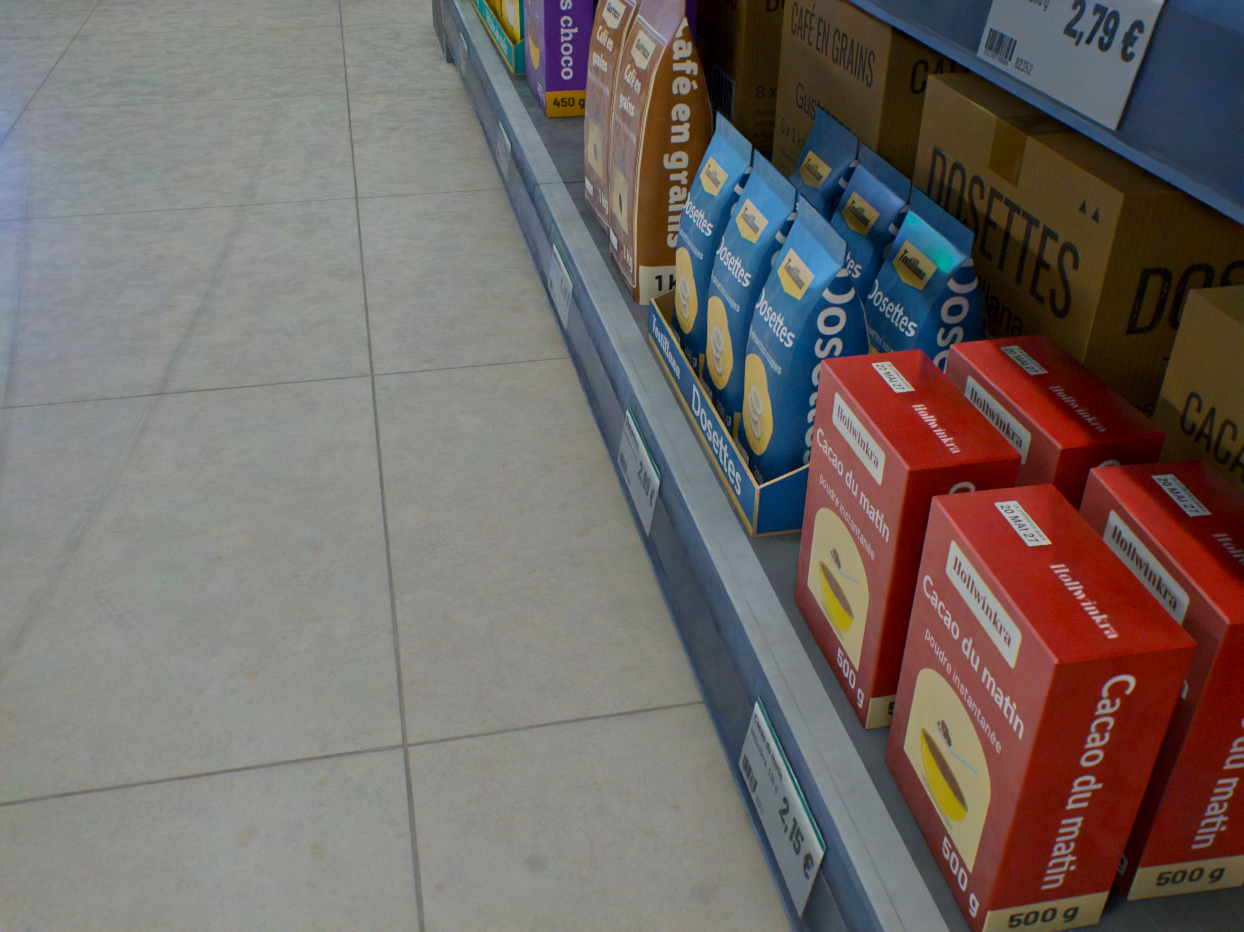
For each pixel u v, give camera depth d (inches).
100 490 46.81
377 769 34.78
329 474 47.93
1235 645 20.51
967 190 39.57
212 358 56.21
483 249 67.61
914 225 34.14
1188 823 23.03
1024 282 36.70
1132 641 19.75
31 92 93.27
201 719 36.41
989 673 21.66
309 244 67.99
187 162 79.68
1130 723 20.50
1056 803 21.30
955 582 22.68
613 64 49.62
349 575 42.44
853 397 26.59
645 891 31.31
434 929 30.29
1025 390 26.93
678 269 41.98
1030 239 36.10
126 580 42.08
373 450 49.49
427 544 44.04
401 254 66.89
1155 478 23.88
